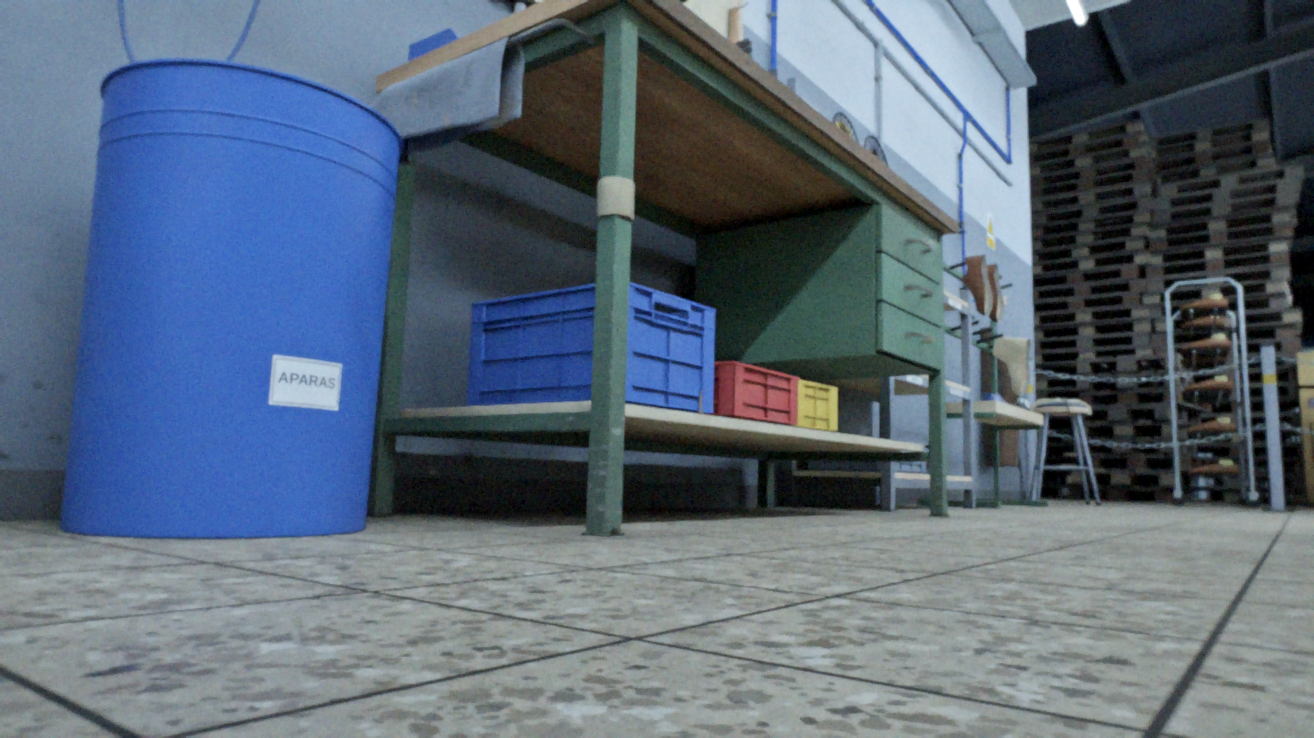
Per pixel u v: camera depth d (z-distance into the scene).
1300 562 1.142
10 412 1.242
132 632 0.443
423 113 1.498
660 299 1.539
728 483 2.786
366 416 1.201
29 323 1.267
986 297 3.925
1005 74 5.831
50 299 1.290
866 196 2.148
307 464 1.088
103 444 1.021
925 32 4.645
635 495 2.375
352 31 1.742
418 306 1.835
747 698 0.345
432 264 1.871
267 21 1.596
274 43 1.604
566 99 1.733
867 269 2.180
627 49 1.363
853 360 2.249
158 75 1.067
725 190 2.251
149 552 0.843
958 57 5.108
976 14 5.102
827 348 2.223
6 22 1.266
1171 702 0.358
